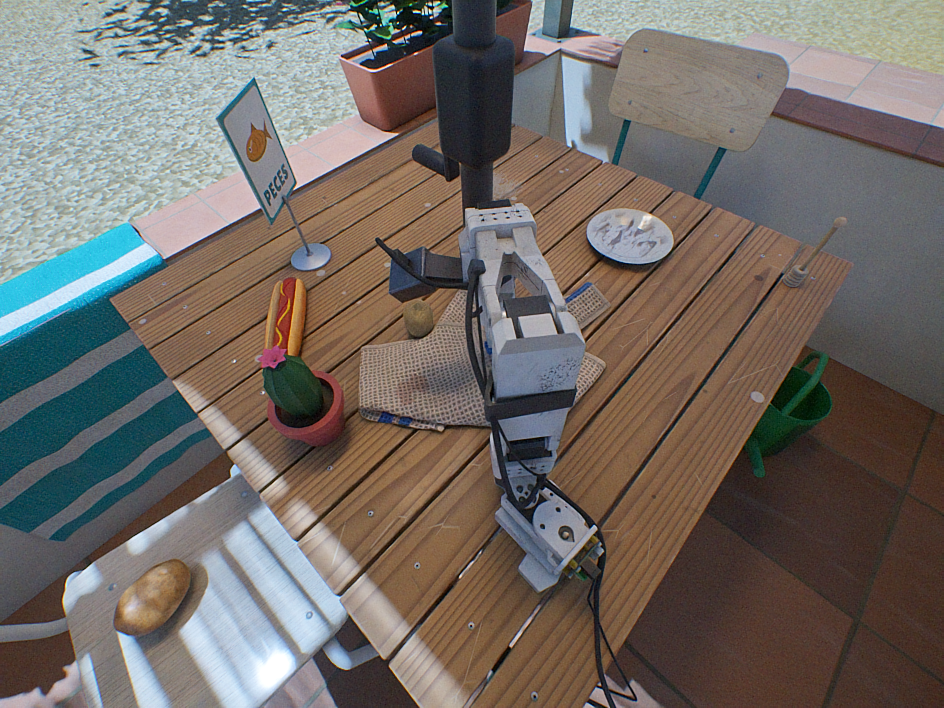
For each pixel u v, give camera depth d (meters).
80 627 0.626
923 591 1.004
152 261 0.828
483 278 0.294
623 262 0.640
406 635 0.380
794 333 0.553
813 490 1.147
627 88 1.053
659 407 0.498
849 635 0.962
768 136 1.133
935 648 0.941
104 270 0.818
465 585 0.398
